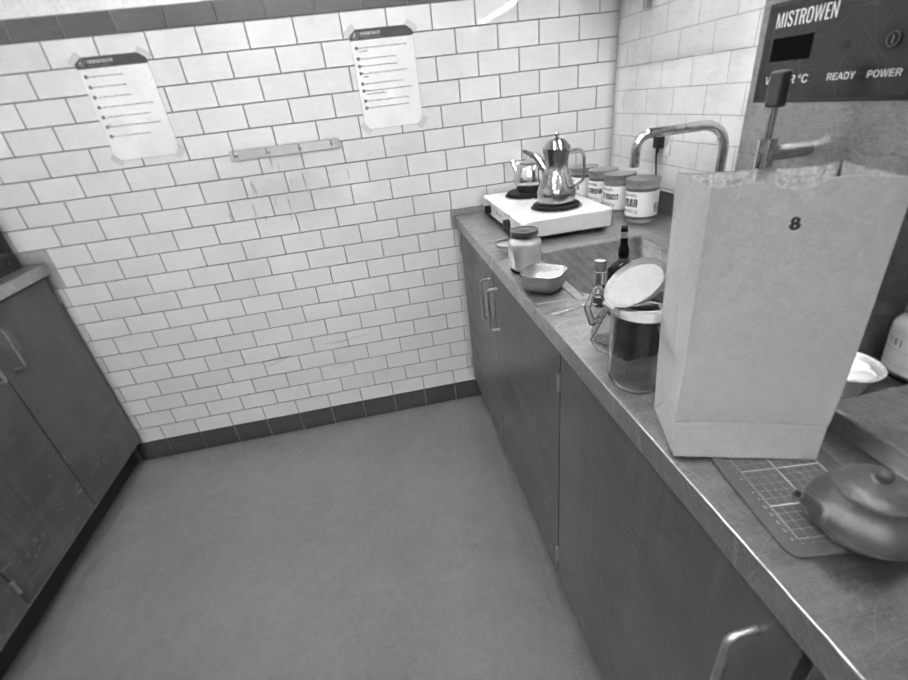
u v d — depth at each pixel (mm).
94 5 1339
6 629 1262
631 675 850
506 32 1556
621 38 1607
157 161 1546
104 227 1610
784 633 435
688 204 480
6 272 1536
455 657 1208
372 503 1708
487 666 1180
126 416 1964
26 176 1499
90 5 1337
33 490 1429
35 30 1338
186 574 1522
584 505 940
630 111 1632
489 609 1310
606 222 1404
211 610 1399
